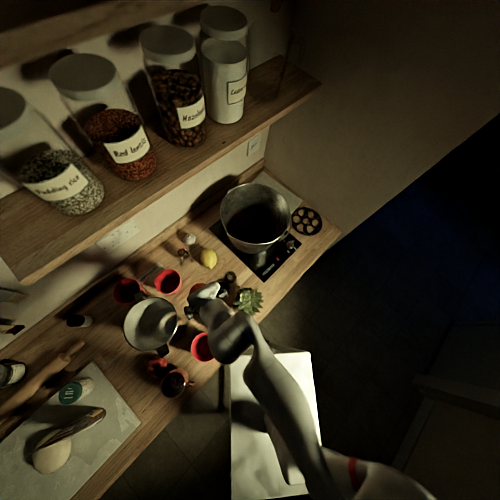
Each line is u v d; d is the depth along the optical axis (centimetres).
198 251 103.8
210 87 51.2
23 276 39.9
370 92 66.2
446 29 48.3
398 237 228.2
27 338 80.1
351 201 98.9
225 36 41.7
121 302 84.1
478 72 49.1
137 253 94.2
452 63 50.9
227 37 41.9
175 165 52.7
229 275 99.9
